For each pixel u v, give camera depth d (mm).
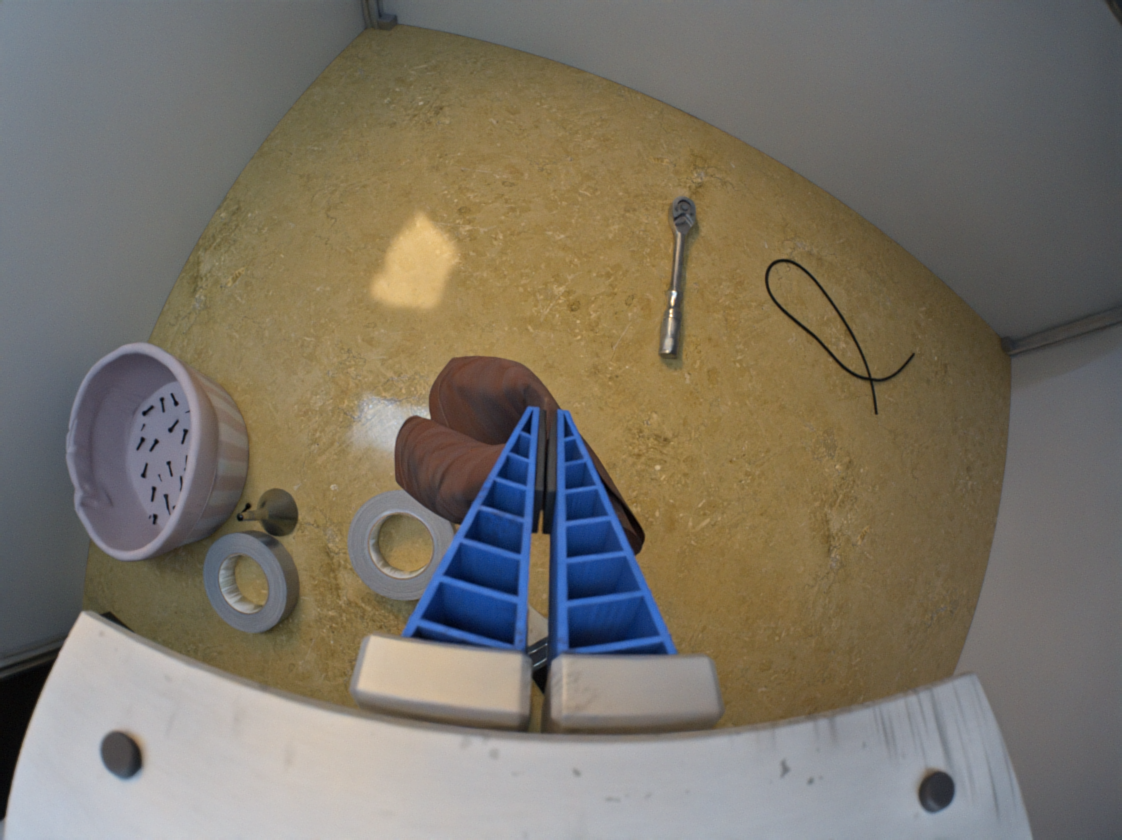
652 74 661
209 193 538
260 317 570
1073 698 343
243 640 509
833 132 610
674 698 57
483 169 647
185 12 276
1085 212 373
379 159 625
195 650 491
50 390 345
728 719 596
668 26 549
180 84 355
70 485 416
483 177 645
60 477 391
